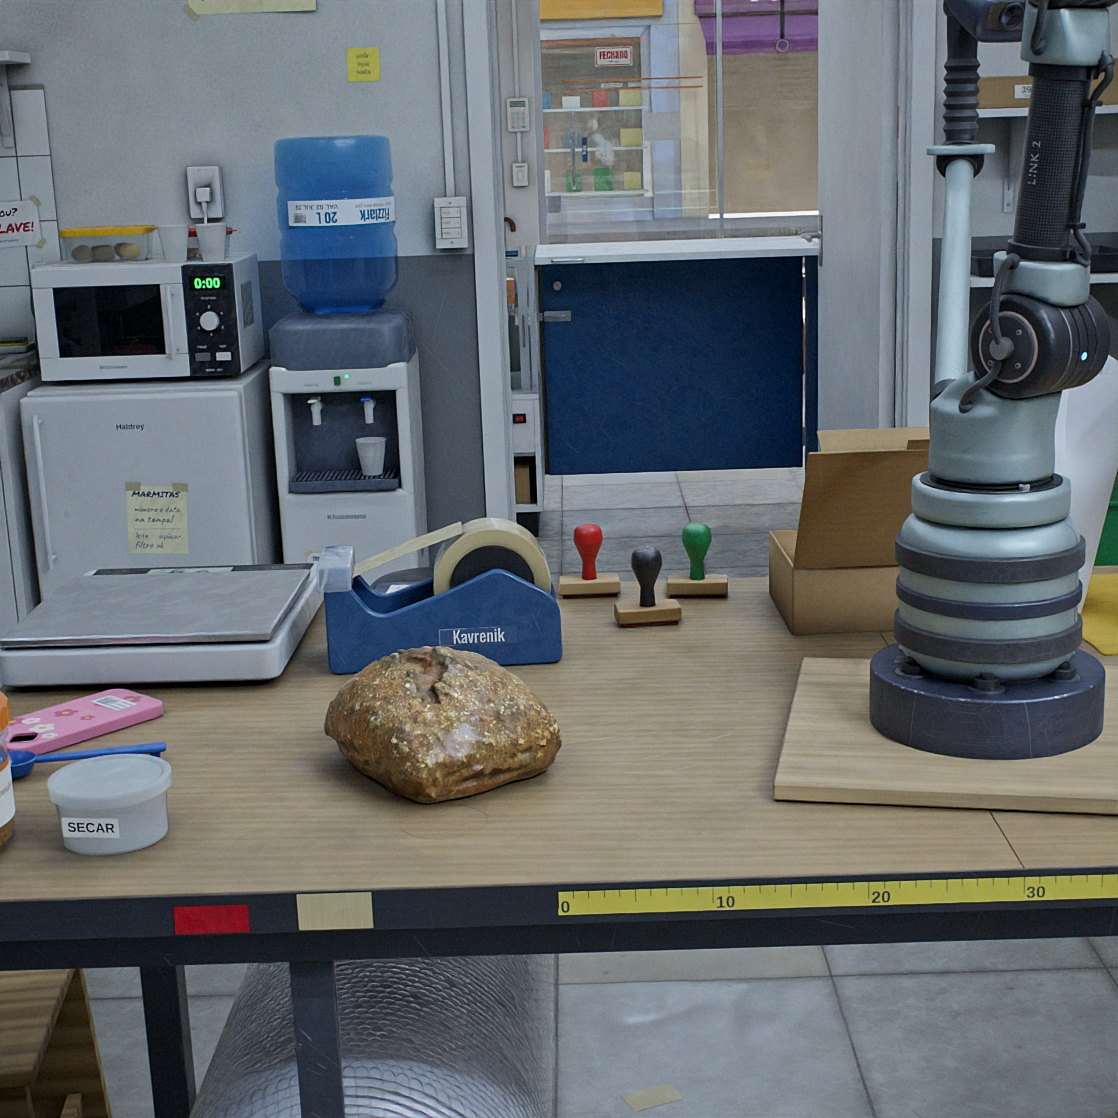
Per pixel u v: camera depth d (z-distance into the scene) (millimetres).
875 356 4428
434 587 1571
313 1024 1197
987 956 2918
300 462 4085
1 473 3798
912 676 1312
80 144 4151
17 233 4191
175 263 3851
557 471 6393
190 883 1143
